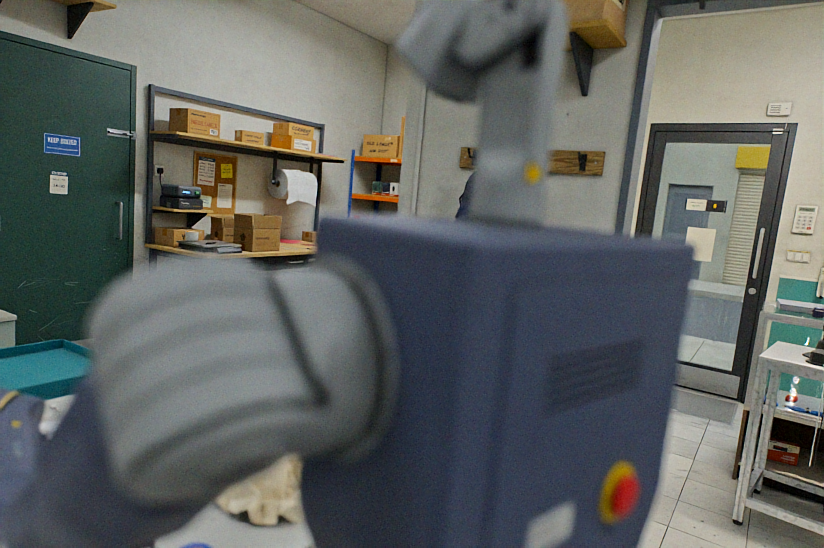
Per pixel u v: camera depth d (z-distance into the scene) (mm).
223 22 4388
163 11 3982
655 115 4719
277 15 4810
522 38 429
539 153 440
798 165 4224
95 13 3619
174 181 4233
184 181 4302
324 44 5315
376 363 349
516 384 346
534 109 434
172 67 4093
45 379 1628
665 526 2627
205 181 4443
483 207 449
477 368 321
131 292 307
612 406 435
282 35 4884
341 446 366
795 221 4233
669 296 471
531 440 367
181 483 290
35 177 3467
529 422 363
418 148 2467
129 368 291
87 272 3803
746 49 4354
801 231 4217
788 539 2628
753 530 2672
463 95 499
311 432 329
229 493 1046
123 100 3835
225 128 4537
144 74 3931
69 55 3536
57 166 3558
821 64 4120
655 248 444
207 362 288
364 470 374
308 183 4969
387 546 358
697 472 3217
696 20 4520
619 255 408
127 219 3975
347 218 388
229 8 4415
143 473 279
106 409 300
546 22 424
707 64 4497
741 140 4422
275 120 4953
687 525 2655
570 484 410
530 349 351
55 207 3582
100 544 357
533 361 355
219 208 4589
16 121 3345
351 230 378
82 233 3739
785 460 3188
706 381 4657
